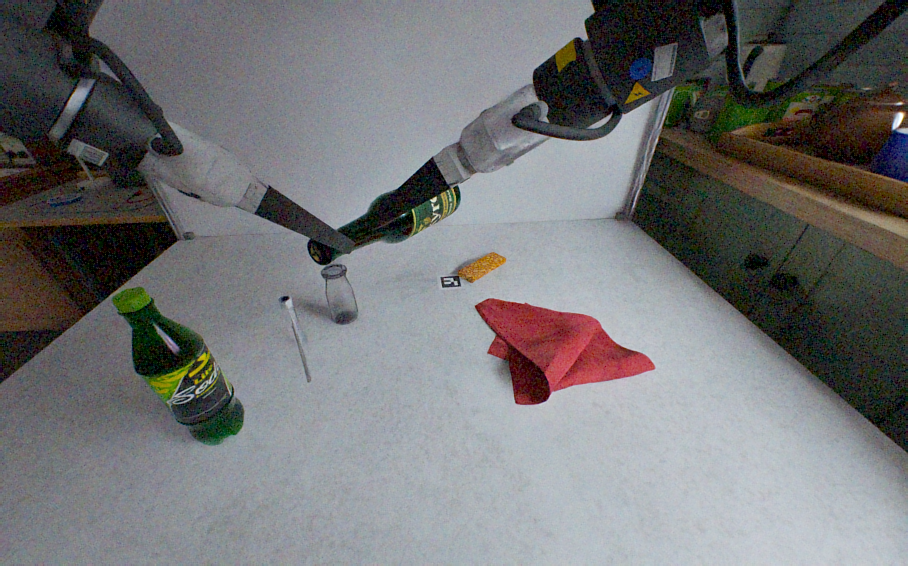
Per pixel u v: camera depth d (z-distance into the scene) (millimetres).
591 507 365
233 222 902
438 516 362
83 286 1421
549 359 485
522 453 414
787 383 487
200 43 677
